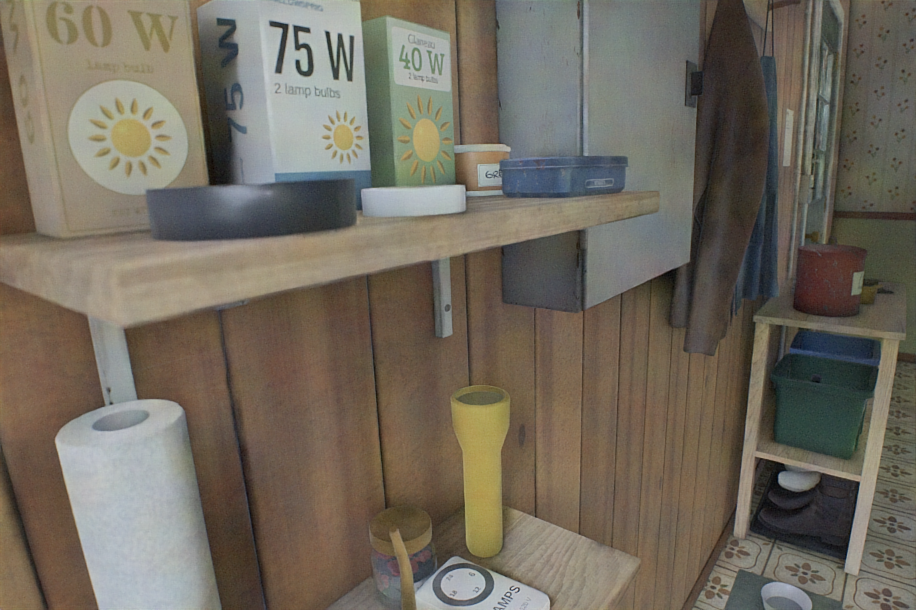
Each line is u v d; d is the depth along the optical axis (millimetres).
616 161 417
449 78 398
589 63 527
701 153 1024
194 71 254
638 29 607
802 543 1853
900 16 3174
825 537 1862
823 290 1681
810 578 1713
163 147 249
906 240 3397
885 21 3226
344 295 465
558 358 775
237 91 293
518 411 706
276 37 275
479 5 554
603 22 540
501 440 517
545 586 503
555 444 799
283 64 280
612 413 955
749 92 1010
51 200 229
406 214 269
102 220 235
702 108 1016
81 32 219
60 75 216
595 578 510
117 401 322
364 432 501
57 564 315
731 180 1062
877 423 1593
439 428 585
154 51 240
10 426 290
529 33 554
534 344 722
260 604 432
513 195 412
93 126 228
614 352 929
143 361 343
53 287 182
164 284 155
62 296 178
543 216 312
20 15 213
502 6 566
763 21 1424
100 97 228
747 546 1886
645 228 687
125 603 281
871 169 3438
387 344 511
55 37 213
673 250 781
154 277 153
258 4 266
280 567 444
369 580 519
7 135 274
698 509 1554
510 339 671
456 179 467
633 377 1013
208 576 315
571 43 529
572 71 534
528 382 717
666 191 731
